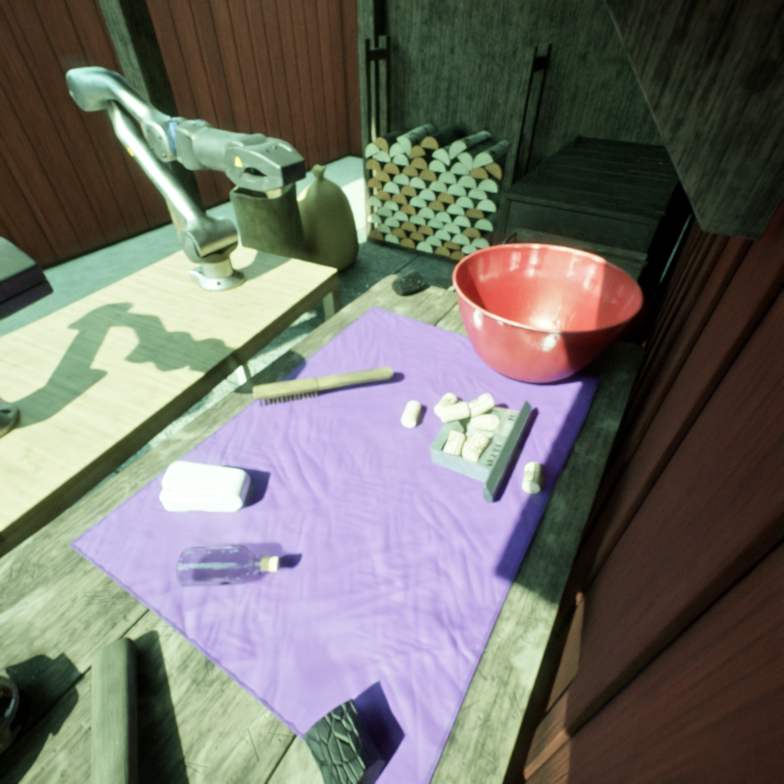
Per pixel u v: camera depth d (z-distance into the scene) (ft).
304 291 3.370
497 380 2.467
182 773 1.237
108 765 1.169
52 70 8.164
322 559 1.679
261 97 11.890
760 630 0.493
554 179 6.020
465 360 2.603
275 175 2.420
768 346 0.852
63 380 2.581
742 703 0.473
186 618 1.524
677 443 1.231
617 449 2.916
